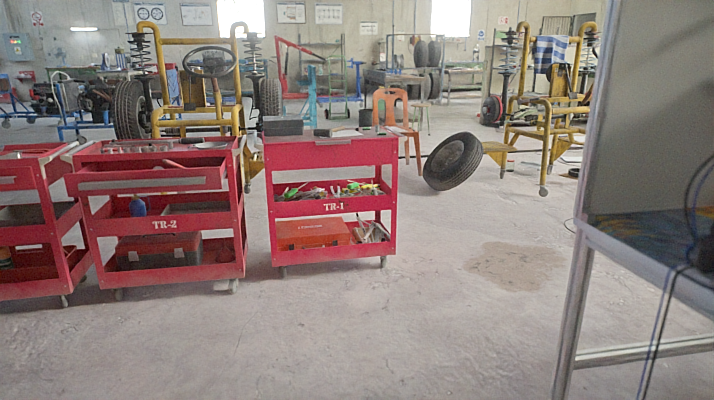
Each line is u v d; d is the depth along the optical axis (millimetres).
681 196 1440
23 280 2214
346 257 2521
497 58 7165
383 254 2563
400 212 3534
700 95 1333
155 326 2102
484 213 3498
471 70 9793
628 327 2065
